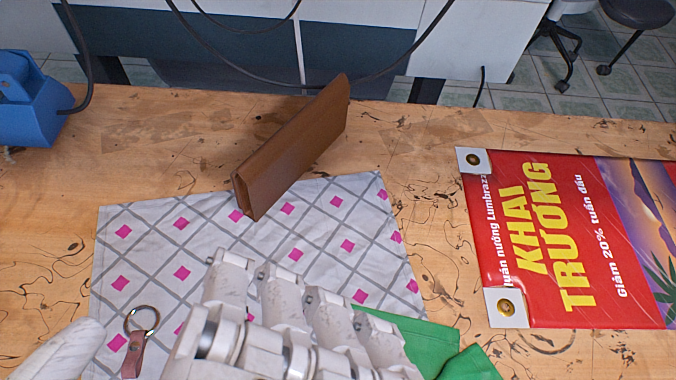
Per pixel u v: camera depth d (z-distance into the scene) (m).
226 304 0.106
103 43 0.723
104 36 0.711
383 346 0.132
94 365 0.362
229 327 0.095
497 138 0.569
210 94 0.567
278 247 0.444
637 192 0.537
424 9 0.668
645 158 0.575
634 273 0.467
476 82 1.935
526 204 0.508
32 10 0.665
